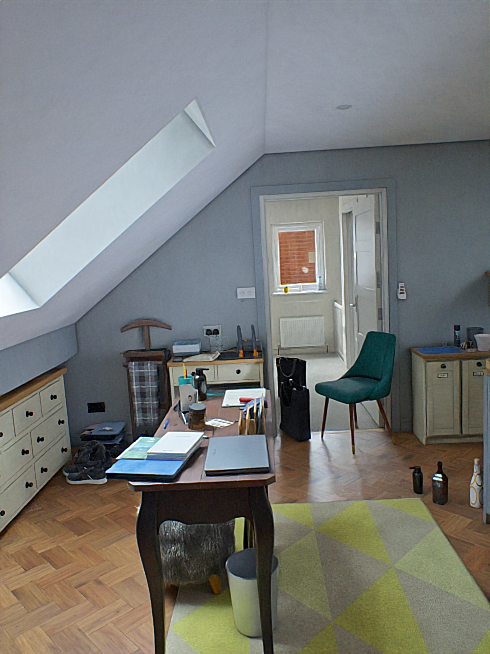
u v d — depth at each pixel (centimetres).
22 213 163.4
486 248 418.7
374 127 344.8
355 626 215.0
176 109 185.5
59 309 337.6
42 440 352.8
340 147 405.4
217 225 421.3
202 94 192.2
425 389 401.3
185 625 221.4
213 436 213.3
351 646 204.3
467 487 332.8
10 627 227.3
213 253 424.4
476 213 415.1
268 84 244.9
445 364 396.5
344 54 212.8
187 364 392.5
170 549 231.8
